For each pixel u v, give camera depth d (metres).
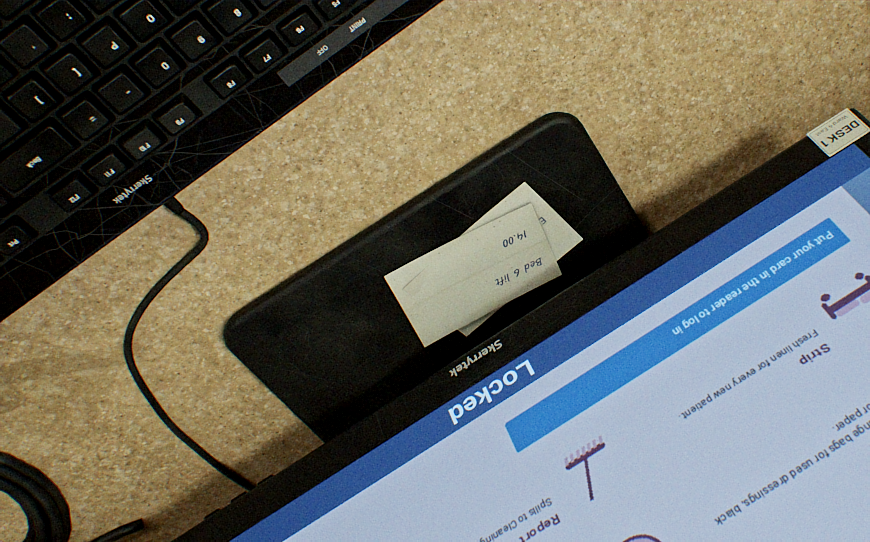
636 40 0.549
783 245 0.499
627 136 0.579
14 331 0.521
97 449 0.573
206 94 0.466
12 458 0.552
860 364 0.444
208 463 0.603
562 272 0.599
